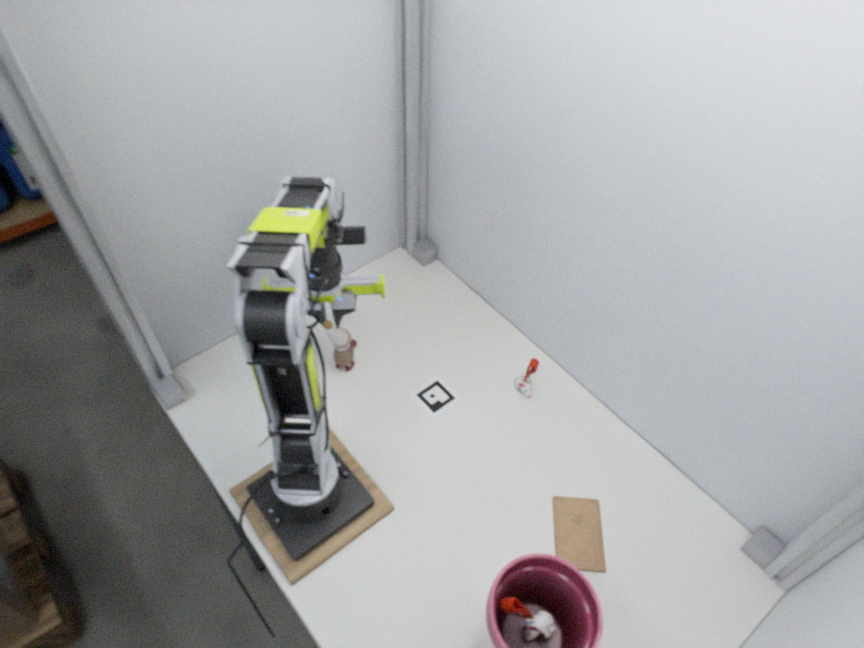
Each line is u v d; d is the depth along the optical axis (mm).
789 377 791
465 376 1157
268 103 944
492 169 1053
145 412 2146
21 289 2479
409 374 1156
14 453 2037
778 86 633
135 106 820
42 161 749
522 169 995
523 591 880
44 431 2090
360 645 869
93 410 2145
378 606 901
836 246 665
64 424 2108
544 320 1147
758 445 886
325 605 900
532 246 1069
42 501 1938
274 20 870
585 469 1046
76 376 2230
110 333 2354
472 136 1053
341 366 1163
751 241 740
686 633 890
